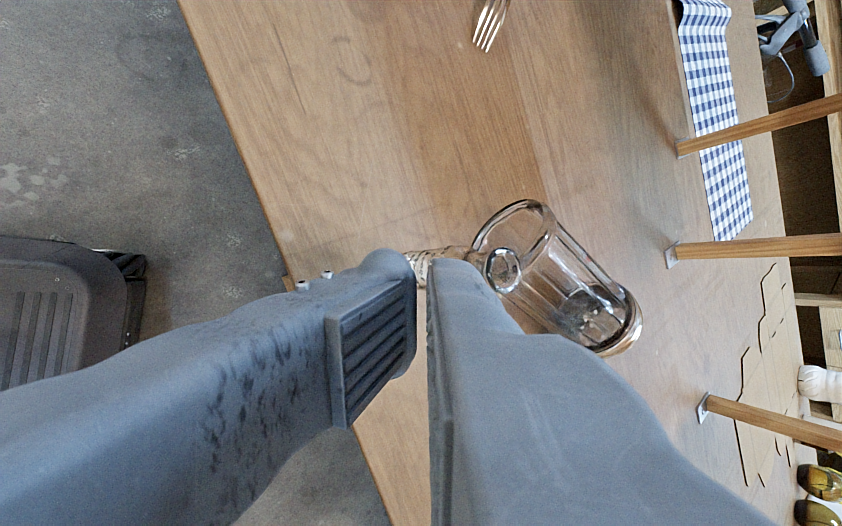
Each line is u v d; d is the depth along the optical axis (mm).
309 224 192
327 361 69
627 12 392
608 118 364
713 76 527
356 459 1080
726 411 454
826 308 1509
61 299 598
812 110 337
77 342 609
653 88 421
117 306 666
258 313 64
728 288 540
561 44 323
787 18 757
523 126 291
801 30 780
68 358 601
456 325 52
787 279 729
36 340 580
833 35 1242
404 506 220
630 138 388
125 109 801
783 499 669
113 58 792
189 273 859
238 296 916
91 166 766
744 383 560
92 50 773
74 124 753
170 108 847
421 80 236
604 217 355
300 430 64
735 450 537
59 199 737
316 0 198
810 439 385
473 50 263
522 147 290
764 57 1772
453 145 250
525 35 296
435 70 243
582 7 343
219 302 892
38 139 723
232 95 173
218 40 171
